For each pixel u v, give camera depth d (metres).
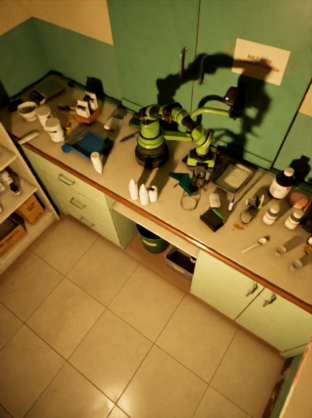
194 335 1.925
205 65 1.249
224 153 1.553
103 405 1.745
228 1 1.015
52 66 1.978
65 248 2.305
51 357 1.896
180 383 1.786
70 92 1.898
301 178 1.433
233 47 1.122
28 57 1.835
